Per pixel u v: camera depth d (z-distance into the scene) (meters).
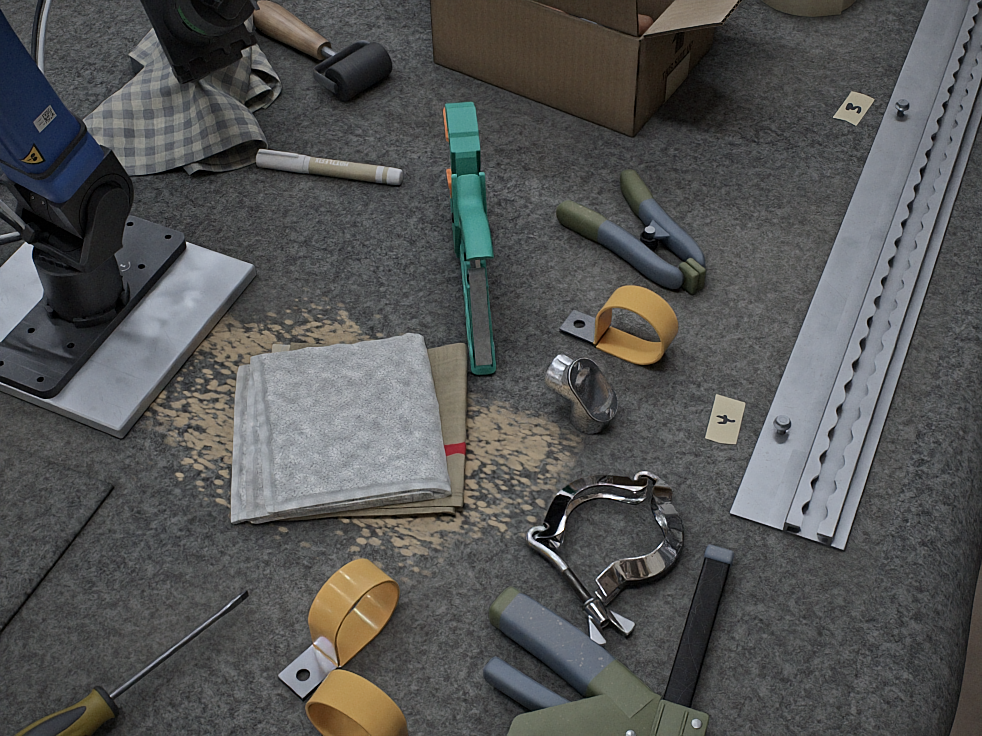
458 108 1.148
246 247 1.246
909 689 0.951
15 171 1.048
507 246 1.240
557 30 1.295
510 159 1.317
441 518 1.049
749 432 1.097
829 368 1.135
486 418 1.111
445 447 1.080
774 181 1.289
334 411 1.087
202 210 1.279
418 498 1.045
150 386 1.122
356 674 0.964
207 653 0.978
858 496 1.051
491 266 1.224
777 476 1.064
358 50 1.378
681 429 1.100
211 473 1.081
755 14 1.461
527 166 1.310
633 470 1.075
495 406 1.119
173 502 1.064
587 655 0.939
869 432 1.091
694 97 1.373
